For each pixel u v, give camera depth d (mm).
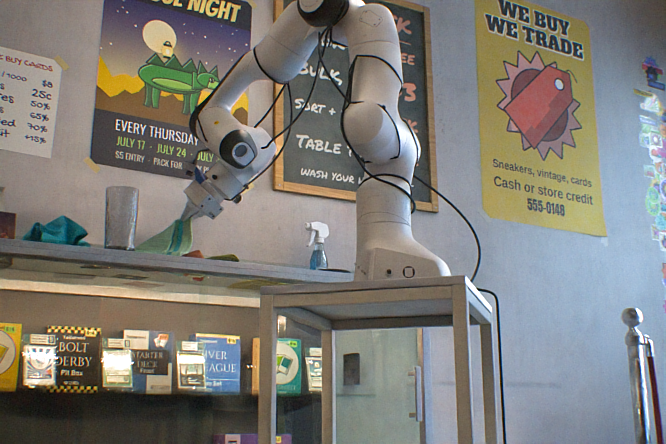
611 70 3572
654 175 3567
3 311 2123
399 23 3009
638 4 3764
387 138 1699
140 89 2458
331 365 1891
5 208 2197
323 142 2735
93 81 2392
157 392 2201
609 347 3217
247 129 2031
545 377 3021
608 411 3144
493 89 3191
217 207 2117
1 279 2130
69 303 2209
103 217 2324
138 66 2470
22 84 2287
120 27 2467
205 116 2044
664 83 3739
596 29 3578
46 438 2111
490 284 2982
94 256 1786
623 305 3306
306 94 2741
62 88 2342
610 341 3227
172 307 2350
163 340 2239
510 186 3129
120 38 2459
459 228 2964
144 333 2218
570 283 3184
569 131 3357
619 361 3229
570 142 3346
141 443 2228
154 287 2356
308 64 2770
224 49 2629
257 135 2058
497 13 3289
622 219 3409
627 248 3387
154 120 2460
